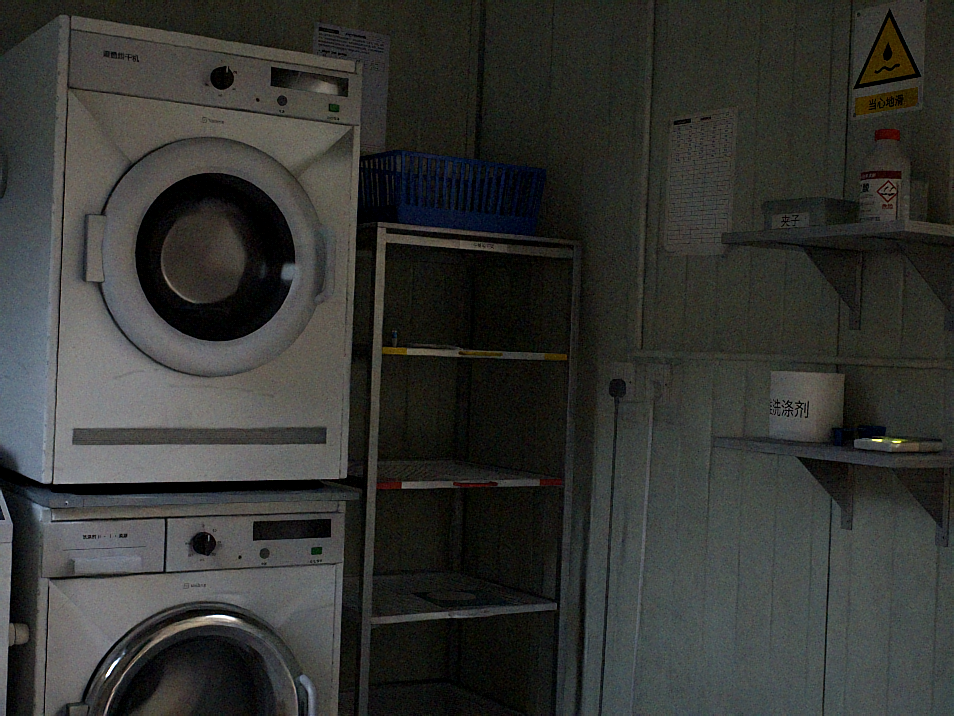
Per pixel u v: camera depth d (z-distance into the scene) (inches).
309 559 105.40
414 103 136.86
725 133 109.03
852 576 96.44
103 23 96.16
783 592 102.09
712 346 109.65
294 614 105.02
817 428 92.88
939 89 91.34
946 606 89.54
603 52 123.22
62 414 95.31
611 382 117.06
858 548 96.05
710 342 109.84
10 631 94.62
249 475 102.79
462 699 140.17
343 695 129.56
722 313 108.74
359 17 133.40
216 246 118.89
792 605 101.27
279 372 103.88
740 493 106.38
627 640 117.64
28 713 95.78
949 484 89.43
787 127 103.27
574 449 125.06
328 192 105.67
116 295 95.49
